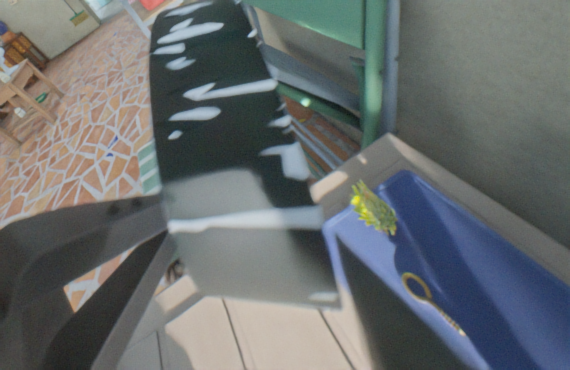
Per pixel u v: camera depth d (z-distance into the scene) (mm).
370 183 294
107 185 1159
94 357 59
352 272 54
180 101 77
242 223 64
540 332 178
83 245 62
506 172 353
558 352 170
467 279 209
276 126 64
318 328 232
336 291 61
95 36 3445
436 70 351
